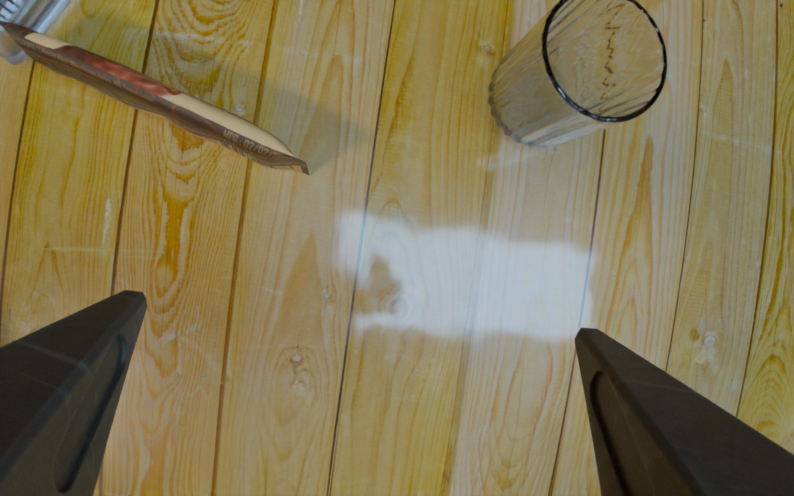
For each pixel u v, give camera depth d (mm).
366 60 319
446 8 324
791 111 357
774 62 355
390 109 322
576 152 336
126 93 252
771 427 361
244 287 314
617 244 341
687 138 346
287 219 316
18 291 297
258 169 313
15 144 295
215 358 312
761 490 55
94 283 303
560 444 339
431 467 329
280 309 316
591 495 343
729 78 350
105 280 304
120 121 303
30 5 277
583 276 338
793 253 359
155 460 309
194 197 309
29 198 297
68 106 298
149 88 249
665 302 346
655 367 81
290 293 317
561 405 339
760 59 353
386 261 323
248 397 315
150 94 249
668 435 64
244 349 314
